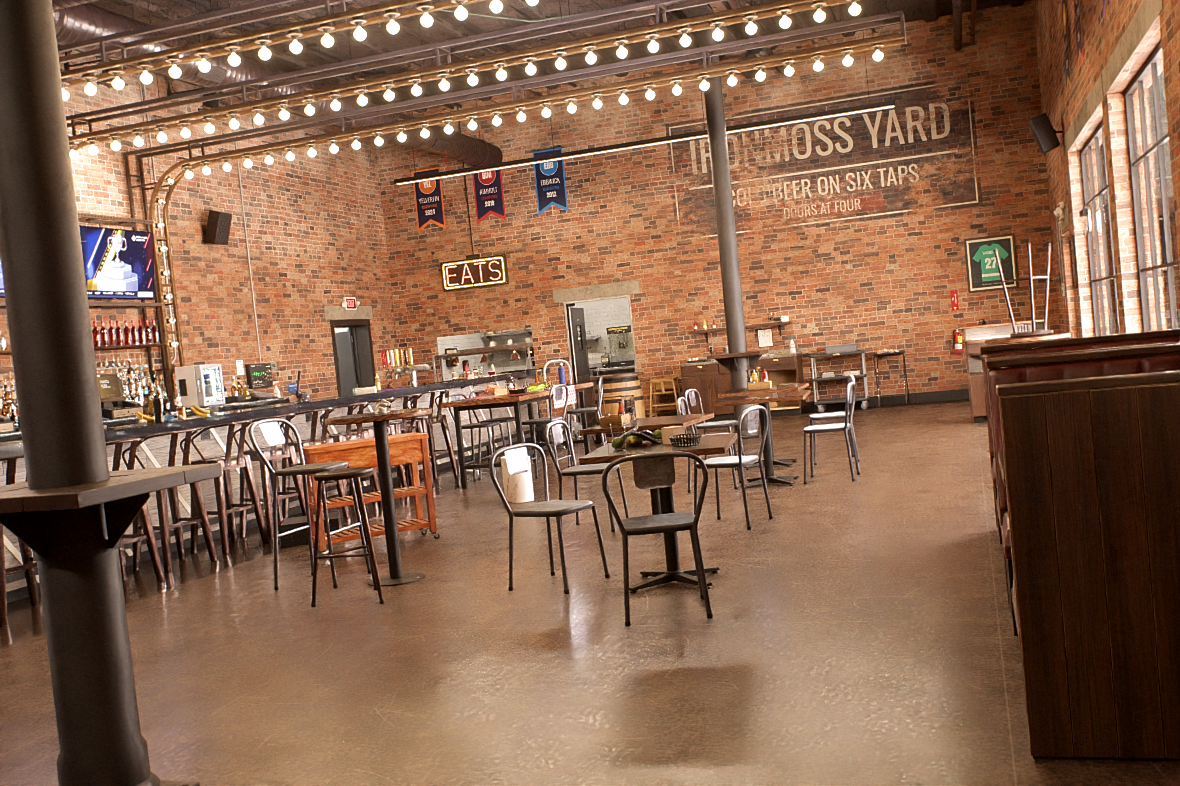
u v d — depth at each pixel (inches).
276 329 644.45
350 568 305.49
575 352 746.75
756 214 697.65
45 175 137.62
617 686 176.32
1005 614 195.00
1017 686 157.74
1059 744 130.82
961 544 256.63
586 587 251.14
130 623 262.06
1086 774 126.41
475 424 481.00
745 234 700.62
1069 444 128.15
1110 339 256.92
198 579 312.35
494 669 192.87
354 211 738.97
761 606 217.94
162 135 446.87
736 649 190.18
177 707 189.24
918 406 648.63
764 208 695.89
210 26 357.75
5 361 461.27
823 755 139.72
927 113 662.81
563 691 176.55
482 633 218.85
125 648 143.07
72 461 138.57
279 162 661.13
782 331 697.97
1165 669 126.78
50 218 137.83
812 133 683.75
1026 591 130.71
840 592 222.78
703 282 710.88
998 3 641.05
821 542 275.50
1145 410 125.49
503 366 890.37
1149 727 127.73
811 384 694.89
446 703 176.45
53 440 137.80
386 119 596.17
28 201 136.66
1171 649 126.45
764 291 699.58
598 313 863.26
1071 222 530.23
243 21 353.98
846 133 677.67
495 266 750.96
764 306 700.25
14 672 225.58
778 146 690.57
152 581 316.67
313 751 160.27
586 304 865.68
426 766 149.79
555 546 307.53
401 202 770.73
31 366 137.40
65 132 141.01
